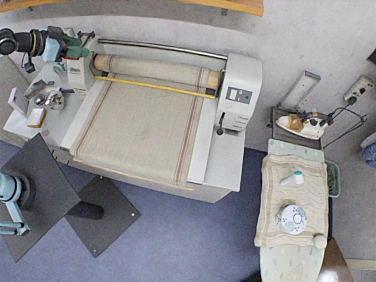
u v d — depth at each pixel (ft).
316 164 2.785
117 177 4.568
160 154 2.583
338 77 2.671
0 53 0.894
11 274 3.688
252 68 2.549
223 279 4.294
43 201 2.154
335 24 1.929
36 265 3.983
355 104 3.039
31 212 2.067
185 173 2.462
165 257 4.495
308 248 2.221
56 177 2.317
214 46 2.867
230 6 1.608
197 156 2.606
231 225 4.938
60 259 4.181
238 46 2.760
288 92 3.310
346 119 3.495
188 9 2.365
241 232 4.860
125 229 4.705
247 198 5.285
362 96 2.806
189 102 2.978
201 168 2.534
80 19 2.711
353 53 2.181
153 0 2.308
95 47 2.831
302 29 2.187
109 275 4.164
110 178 5.331
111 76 3.117
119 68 2.871
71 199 2.209
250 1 1.618
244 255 4.586
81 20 2.730
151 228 4.806
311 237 2.285
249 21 2.331
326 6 1.770
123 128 2.733
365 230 3.444
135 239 4.648
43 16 2.641
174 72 2.793
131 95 3.003
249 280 4.283
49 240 4.370
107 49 3.104
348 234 3.988
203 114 2.910
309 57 2.550
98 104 2.901
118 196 5.080
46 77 3.602
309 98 3.317
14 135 4.698
